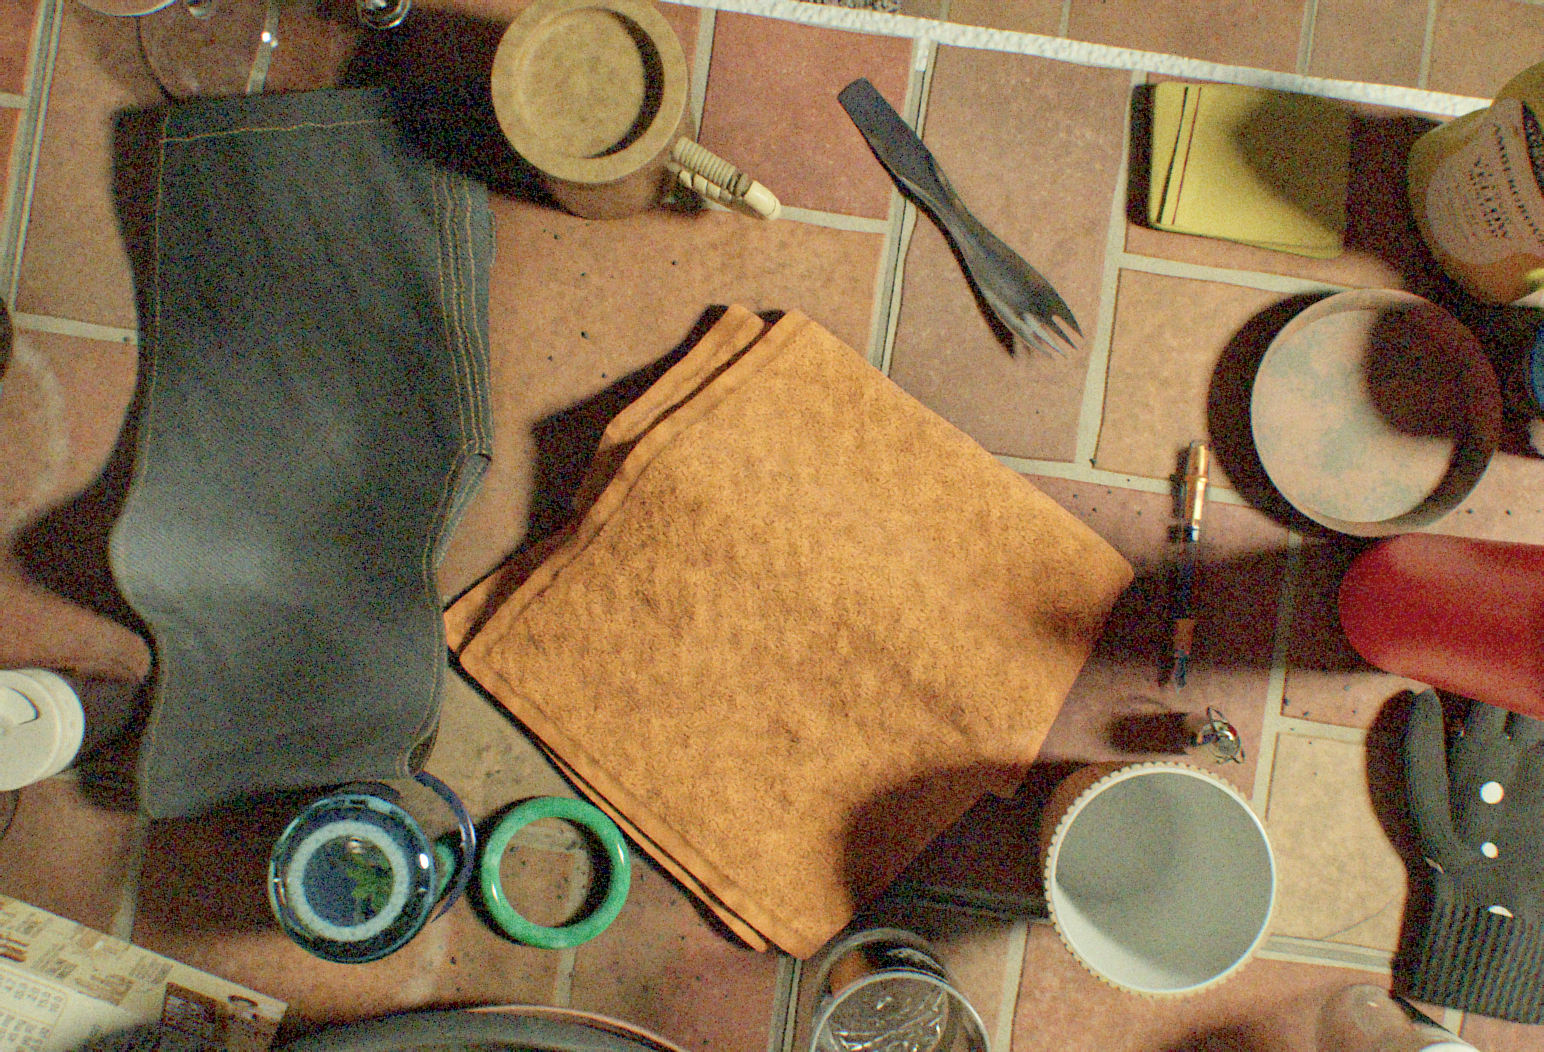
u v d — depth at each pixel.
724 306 0.775
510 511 0.772
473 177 0.743
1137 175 0.776
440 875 0.691
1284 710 0.769
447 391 0.758
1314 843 0.767
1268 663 0.770
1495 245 0.716
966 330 0.774
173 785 0.734
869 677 0.720
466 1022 0.595
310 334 0.764
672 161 0.732
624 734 0.752
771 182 0.776
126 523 0.724
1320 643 0.770
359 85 0.778
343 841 0.682
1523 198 0.674
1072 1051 0.765
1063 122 0.777
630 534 0.728
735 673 0.735
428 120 0.744
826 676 0.726
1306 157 0.761
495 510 0.772
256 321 0.764
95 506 0.772
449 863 0.710
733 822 0.751
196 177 0.749
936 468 0.745
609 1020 0.732
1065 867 0.762
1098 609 0.738
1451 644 0.642
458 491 0.764
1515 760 0.745
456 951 0.766
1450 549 0.681
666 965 0.764
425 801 0.721
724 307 0.775
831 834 0.752
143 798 0.735
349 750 0.724
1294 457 0.768
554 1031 0.595
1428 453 0.768
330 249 0.753
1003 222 0.776
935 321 0.774
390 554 0.725
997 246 0.771
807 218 0.777
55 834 0.768
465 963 0.764
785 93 0.777
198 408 0.765
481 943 0.764
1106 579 0.739
